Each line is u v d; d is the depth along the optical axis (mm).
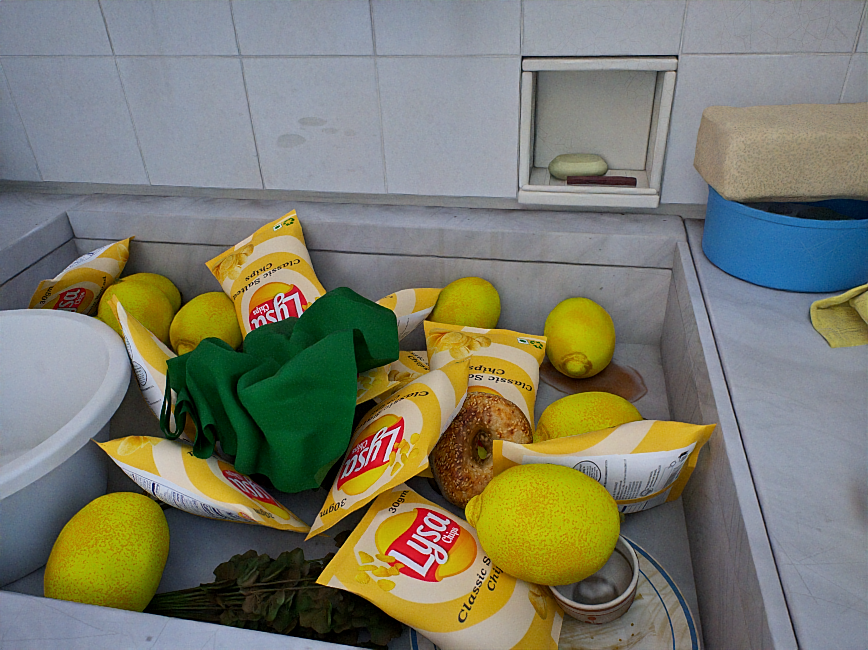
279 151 788
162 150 817
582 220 731
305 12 701
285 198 827
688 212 741
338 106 747
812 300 578
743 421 451
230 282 738
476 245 736
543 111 764
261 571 479
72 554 430
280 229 748
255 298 727
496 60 690
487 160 746
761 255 584
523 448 465
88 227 824
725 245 610
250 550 499
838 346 517
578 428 550
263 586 469
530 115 704
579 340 668
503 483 428
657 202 717
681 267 649
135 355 538
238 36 727
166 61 758
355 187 794
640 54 663
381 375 559
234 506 446
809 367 498
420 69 709
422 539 457
